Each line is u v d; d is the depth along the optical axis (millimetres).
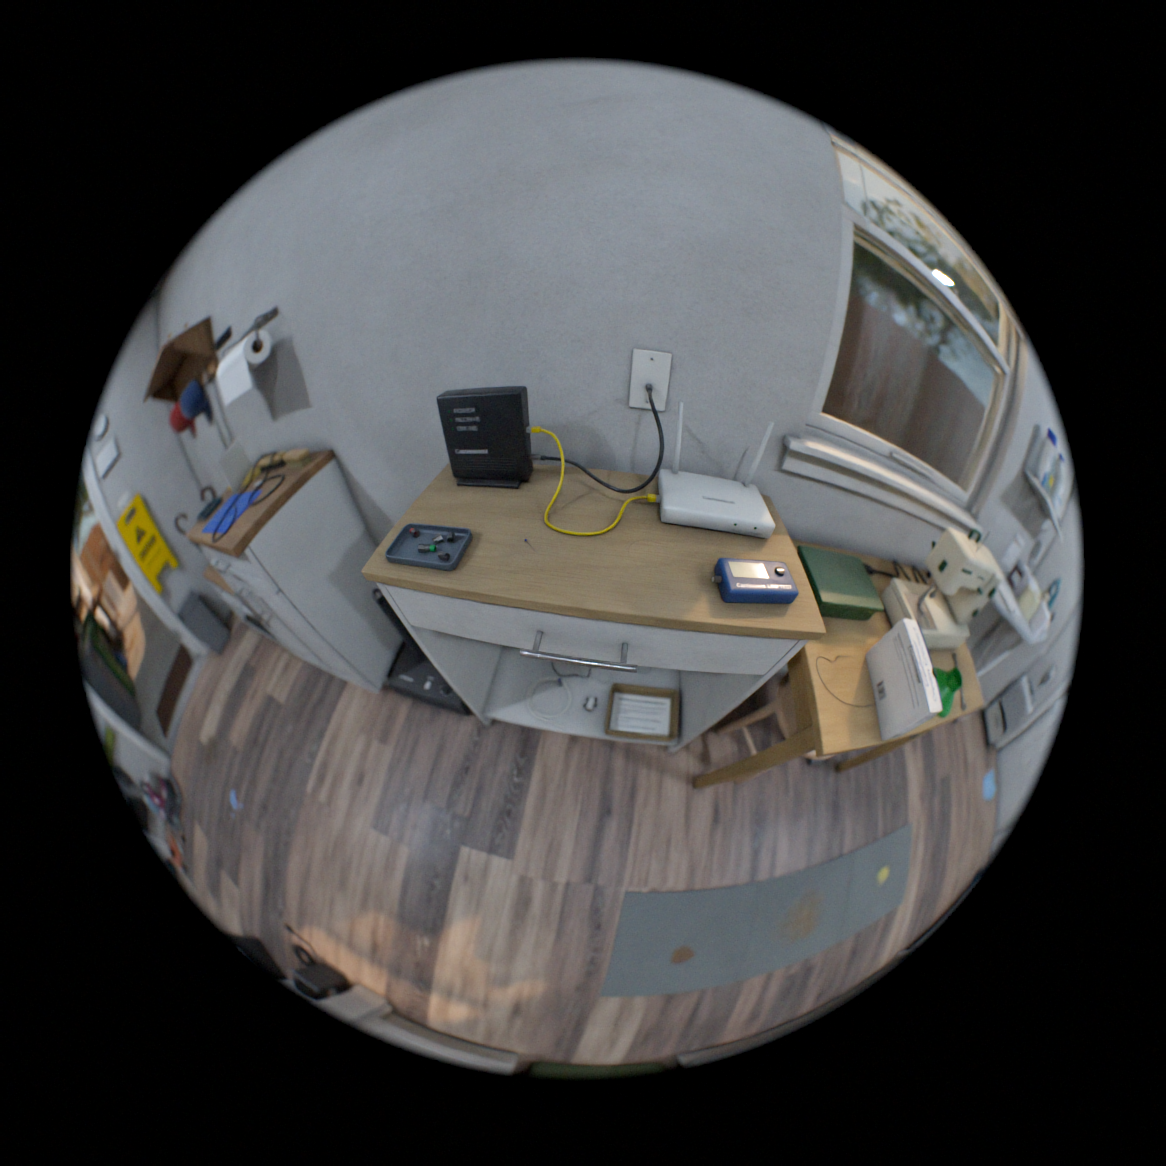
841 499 569
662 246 311
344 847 621
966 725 665
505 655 1137
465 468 560
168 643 935
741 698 555
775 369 423
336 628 805
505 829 796
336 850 599
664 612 381
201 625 899
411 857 669
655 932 510
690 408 525
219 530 457
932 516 479
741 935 430
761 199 182
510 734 1039
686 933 489
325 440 673
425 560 434
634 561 440
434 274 372
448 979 302
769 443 533
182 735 567
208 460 750
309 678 1093
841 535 638
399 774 885
